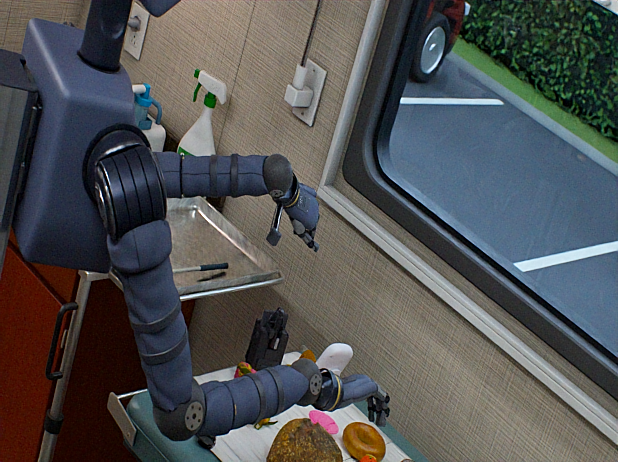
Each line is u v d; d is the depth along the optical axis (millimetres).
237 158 2547
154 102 3189
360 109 2886
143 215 1881
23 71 1998
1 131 1957
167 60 3327
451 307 2754
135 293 1933
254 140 3128
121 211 1862
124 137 1936
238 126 3163
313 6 2977
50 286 3017
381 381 2895
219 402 2083
